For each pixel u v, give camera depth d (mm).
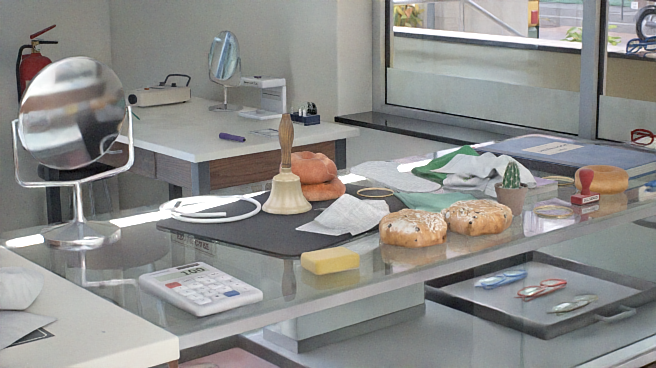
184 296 1375
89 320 1336
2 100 4582
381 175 2090
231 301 1367
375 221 1717
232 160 3282
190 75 4387
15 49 4581
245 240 1660
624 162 2088
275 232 1702
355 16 3688
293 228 1723
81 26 4754
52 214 4030
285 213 1806
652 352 1959
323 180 1895
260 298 1395
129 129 1739
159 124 3644
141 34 4638
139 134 3468
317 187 1894
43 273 1523
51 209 4025
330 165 1904
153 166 3413
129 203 4938
